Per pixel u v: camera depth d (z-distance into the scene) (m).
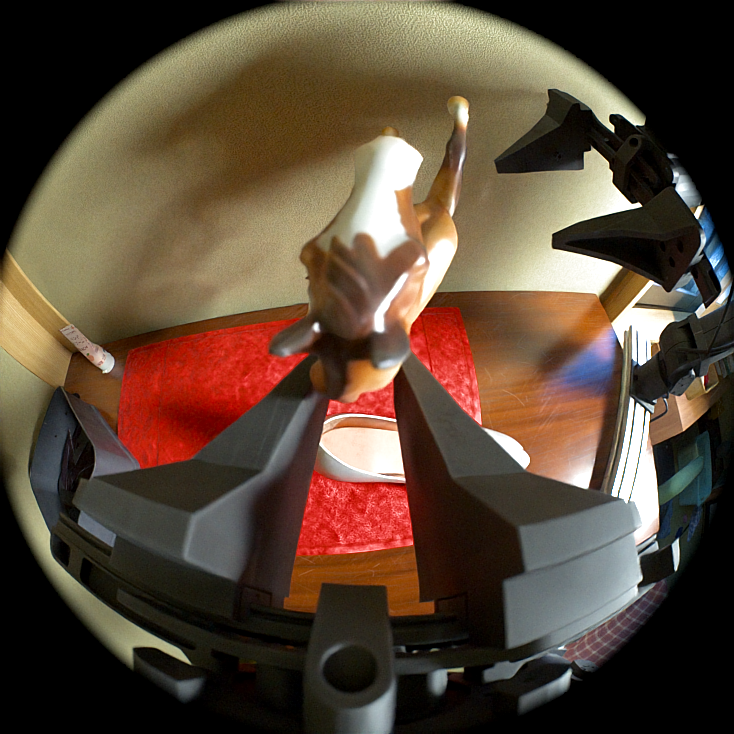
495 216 0.290
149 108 0.110
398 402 0.088
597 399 0.328
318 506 0.284
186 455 0.305
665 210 0.054
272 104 0.155
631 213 0.071
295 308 0.397
